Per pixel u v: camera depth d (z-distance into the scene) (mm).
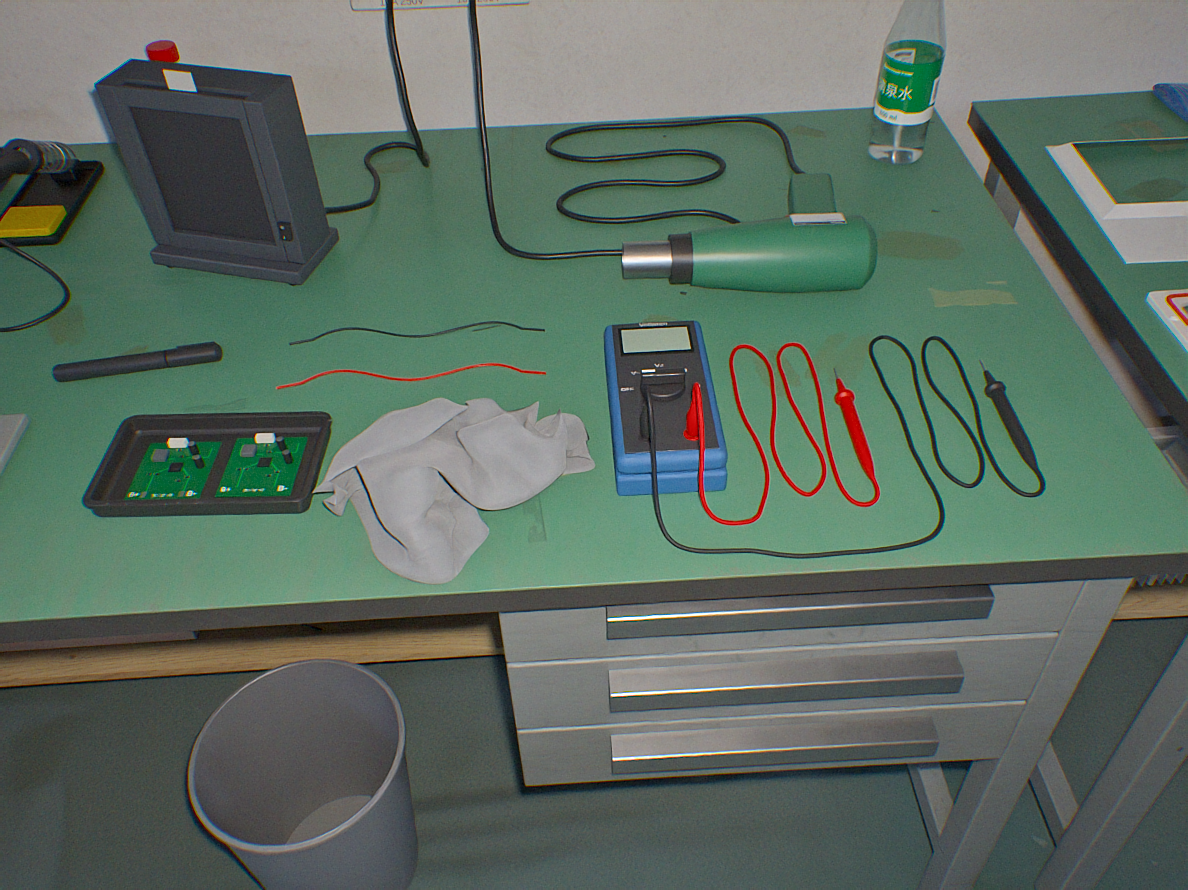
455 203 1144
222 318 994
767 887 1352
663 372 820
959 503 790
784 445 843
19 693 1604
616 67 1242
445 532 747
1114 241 1047
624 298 1002
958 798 1137
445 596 743
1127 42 1258
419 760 1499
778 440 847
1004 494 796
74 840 1427
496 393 901
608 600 757
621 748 928
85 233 1114
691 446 782
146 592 747
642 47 1227
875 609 784
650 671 864
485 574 750
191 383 922
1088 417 858
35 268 1065
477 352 945
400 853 1284
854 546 761
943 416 863
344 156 1231
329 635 1440
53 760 1518
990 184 1317
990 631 856
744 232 956
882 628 846
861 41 1237
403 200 1151
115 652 1430
